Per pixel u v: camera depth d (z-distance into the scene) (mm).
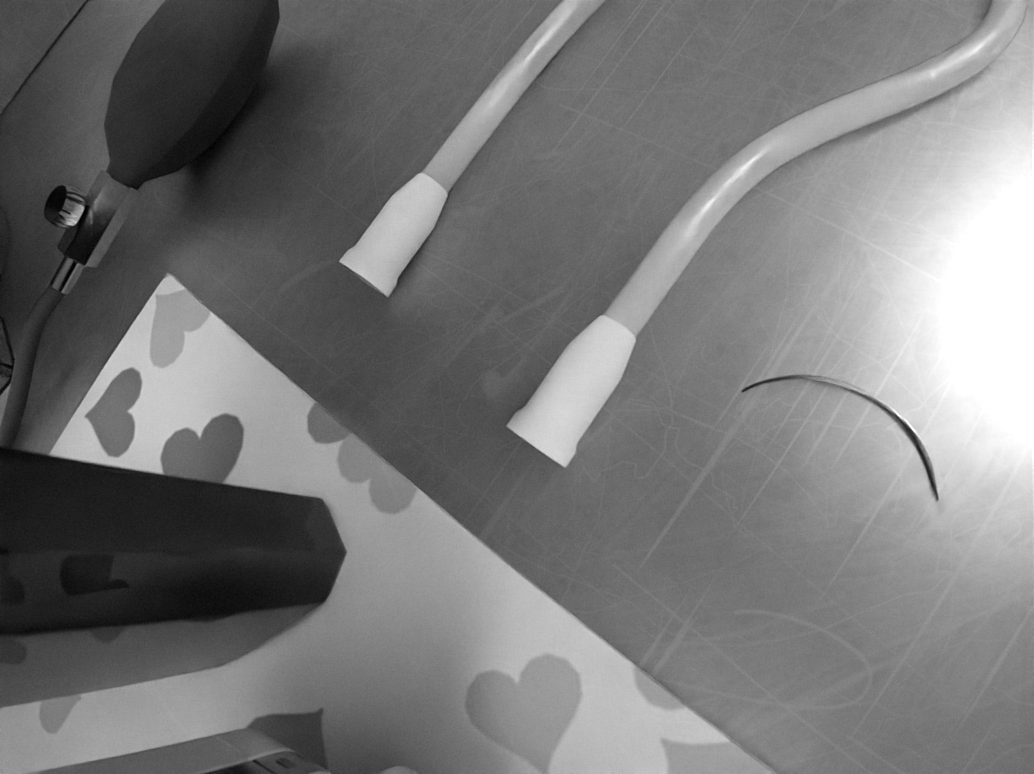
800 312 136
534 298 158
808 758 111
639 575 132
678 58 164
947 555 113
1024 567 107
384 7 210
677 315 145
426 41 197
